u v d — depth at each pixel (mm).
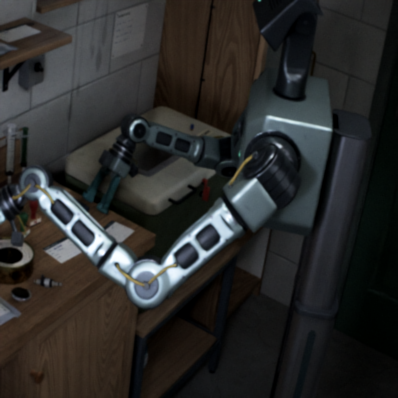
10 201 1739
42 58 2402
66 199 1740
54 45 2195
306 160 1812
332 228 1965
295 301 2078
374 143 3230
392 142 3200
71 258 2151
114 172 2249
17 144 2481
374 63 3135
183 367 3010
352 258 3460
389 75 3106
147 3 2882
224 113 3003
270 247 3663
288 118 1786
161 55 3070
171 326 3197
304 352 2106
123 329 2382
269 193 1710
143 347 2587
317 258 2004
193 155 2355
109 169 2311
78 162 2528
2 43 2064
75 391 2244
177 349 3089
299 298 2076
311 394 2168
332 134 1898
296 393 2164
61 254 2156
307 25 1791
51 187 1740
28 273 2039
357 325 3548
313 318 2060
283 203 1716
